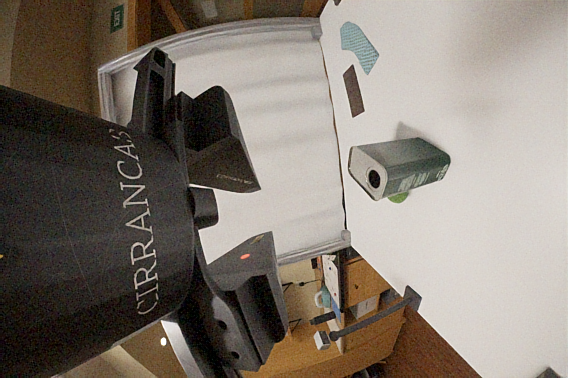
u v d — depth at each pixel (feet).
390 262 1.587
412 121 1.008
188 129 0.196
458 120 0.681
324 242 2.576
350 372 5.258
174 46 1.474
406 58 0.859
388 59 1.008
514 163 0.439
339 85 1.795
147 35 3.136
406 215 1.277
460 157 0.728
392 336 4.989
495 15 0.272
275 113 2.009
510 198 0.479
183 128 0.187
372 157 0.795
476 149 0.622
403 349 5.069
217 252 2.282
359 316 4.359
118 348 2.215
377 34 0.994
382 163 0.746
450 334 0.815
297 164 2.231
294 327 5.612
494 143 0.518
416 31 0.695
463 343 0.686
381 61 1.081
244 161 0.270
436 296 0.993
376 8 0.872
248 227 2.315
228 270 0.219
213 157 0.234
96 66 2.564
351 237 2.462
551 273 0.263
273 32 1.779
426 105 0.857
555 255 0.258
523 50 0.245
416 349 4.302
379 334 4.848
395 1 0.703
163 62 0.198
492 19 0.294
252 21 1.527
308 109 2.067
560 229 0.247
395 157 0.785
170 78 0.208
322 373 4.712
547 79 0.203
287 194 2.310
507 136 0.447
